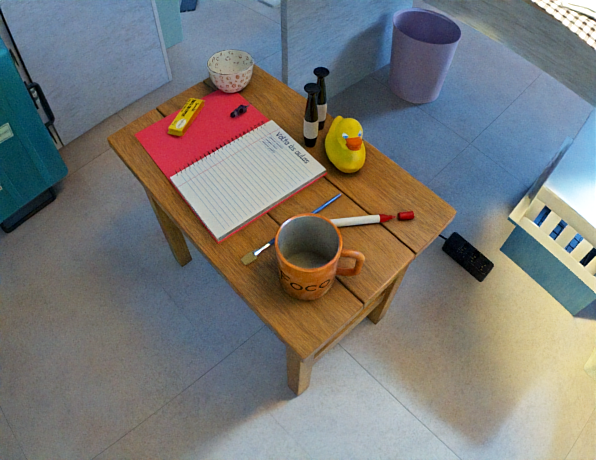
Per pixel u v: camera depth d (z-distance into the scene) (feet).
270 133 2.432
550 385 2.966
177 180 2.256
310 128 2.284
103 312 3.442
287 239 1.882
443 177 4.189
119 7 3.900
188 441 2.865
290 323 1.858
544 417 2.821
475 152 4.382
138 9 4.078
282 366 3.196
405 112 4.718
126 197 4.115
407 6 4.627
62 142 4.472
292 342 1.810
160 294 3.541
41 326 3.351
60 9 3.440
